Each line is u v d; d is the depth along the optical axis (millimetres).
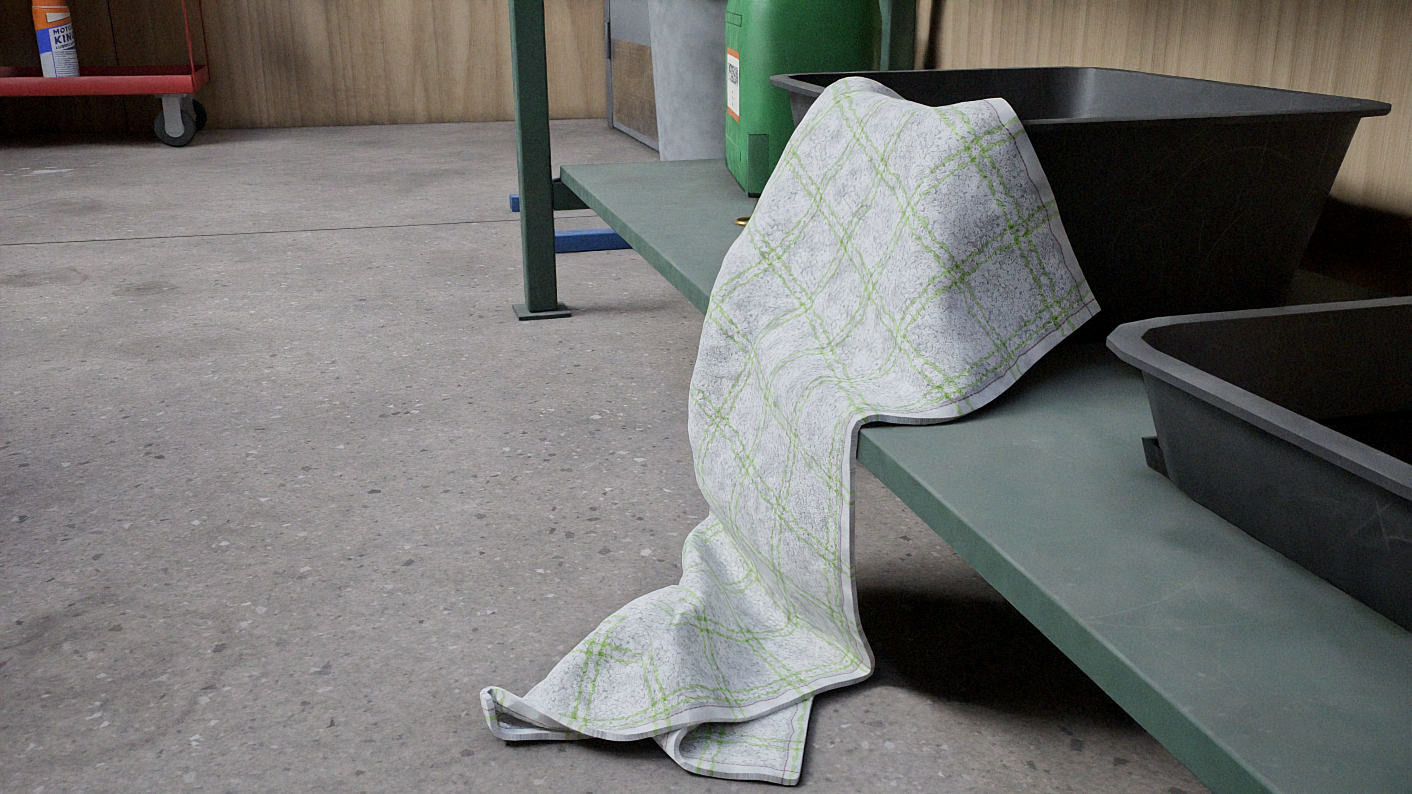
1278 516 530
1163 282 839
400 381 1442
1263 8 1129
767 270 879
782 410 786
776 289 872
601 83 4032
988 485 616
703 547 926
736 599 892
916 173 761
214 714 797
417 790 721
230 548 1026
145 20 3648
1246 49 1154
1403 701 435
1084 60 1406
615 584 960
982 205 748
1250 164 812
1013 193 751
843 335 803
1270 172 819
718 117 1780
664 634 780
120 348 1575
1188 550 547
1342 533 493
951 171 748
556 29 3947
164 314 1731
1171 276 838
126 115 3709
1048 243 763
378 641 881
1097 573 526
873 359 771
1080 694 812
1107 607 498
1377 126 1017
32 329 1660
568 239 2097
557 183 1667
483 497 1121
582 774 733
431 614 917
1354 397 658
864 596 940
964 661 851
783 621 876
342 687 825
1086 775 731
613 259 2054
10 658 865
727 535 936
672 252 1135
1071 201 795
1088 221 804
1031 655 858
